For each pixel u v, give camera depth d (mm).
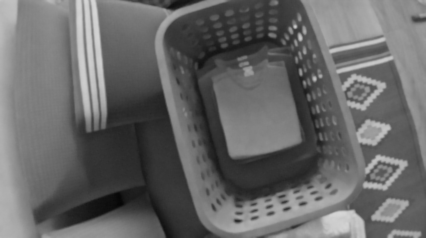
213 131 657
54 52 453
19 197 446
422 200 1126
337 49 1235
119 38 520
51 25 462
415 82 1218
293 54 701
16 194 440
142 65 554
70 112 458
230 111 603
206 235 692
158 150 740
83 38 475
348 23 1261
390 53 1234
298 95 672
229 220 517
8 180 428
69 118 453
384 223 1114
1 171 415
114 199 708
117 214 558
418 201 1126
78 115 451
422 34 1257
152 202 726
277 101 608
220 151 648
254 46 787
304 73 658
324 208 475
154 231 609
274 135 597
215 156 671
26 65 404
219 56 782
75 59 470
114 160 562
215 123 660
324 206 478
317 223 673
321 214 473
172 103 504
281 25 676
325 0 1279
